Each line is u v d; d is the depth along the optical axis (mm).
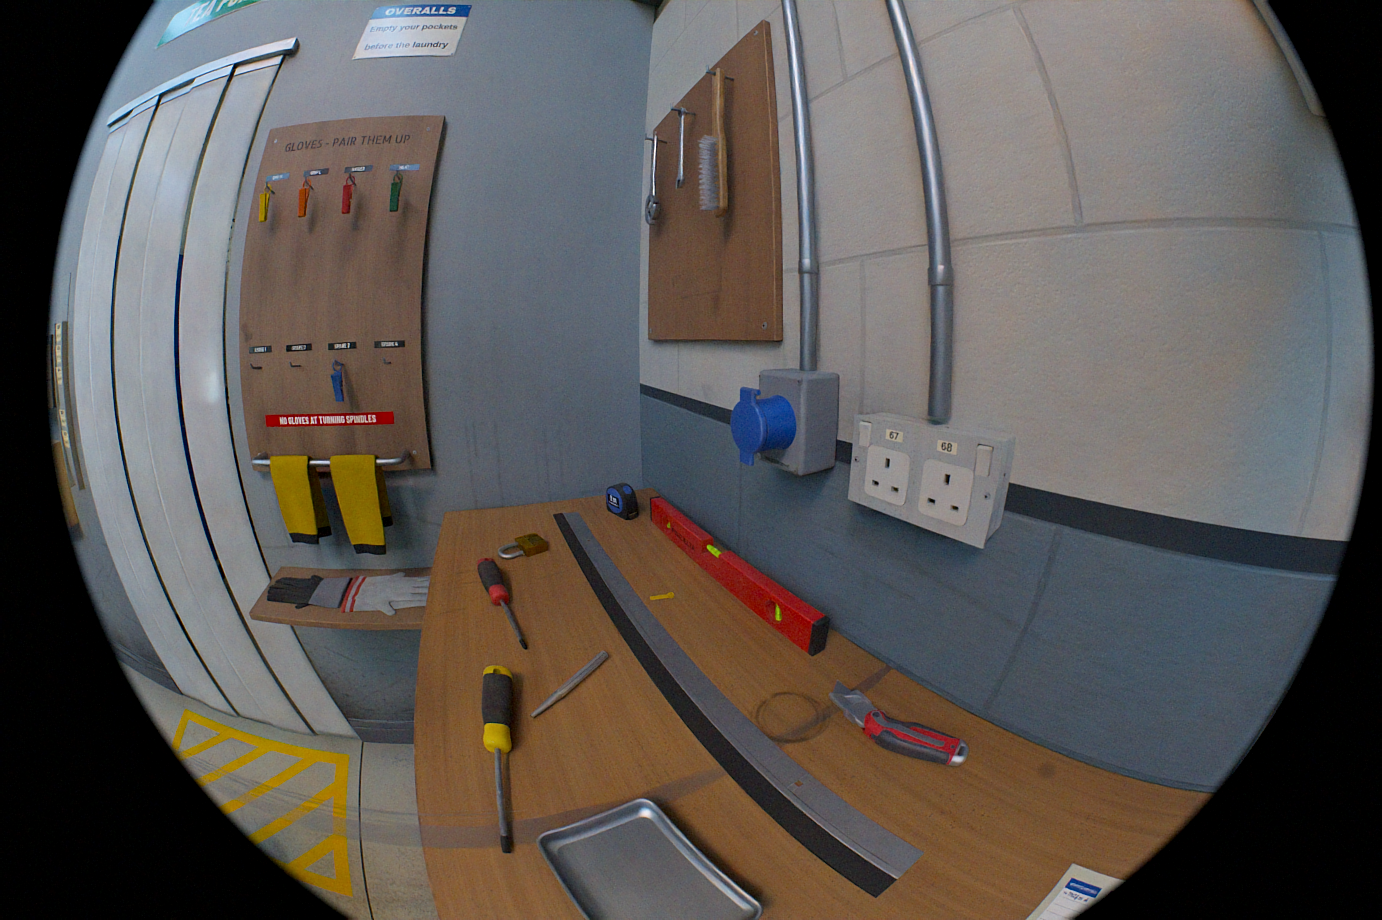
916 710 258
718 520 668
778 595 427
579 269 896
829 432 420
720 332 615
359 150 574
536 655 350
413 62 611
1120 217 165
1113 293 179
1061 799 82
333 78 499
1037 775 122
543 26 765
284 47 359
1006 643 229
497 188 779
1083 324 203
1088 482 195
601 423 946
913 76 279
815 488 461
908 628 326
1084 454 201
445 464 756
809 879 98
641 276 964
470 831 108
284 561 505
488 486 809
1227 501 87
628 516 742
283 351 524
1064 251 211
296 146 476
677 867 115
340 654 553
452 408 764
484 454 804
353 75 530
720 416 653
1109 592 160
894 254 355
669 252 775
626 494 748
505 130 768
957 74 258
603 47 859
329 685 505
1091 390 198
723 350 639
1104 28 121
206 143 716
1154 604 121
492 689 257
